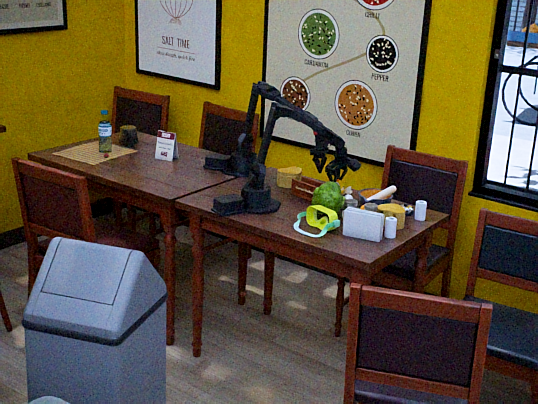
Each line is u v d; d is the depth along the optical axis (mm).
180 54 4725
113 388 2542
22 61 4430
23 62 4437
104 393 2557
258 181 3235
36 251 3568
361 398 2566
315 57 4157
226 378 3423
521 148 7445
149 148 4051
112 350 2498
